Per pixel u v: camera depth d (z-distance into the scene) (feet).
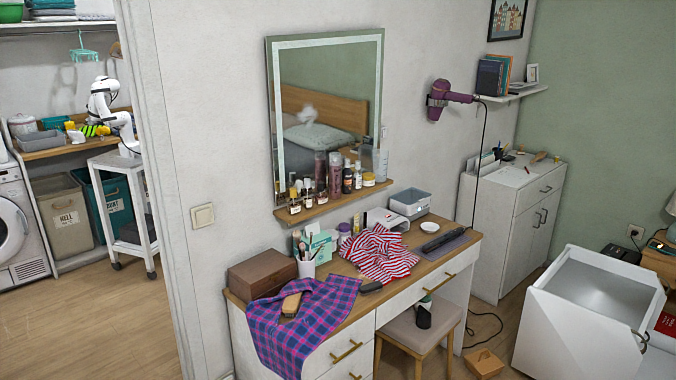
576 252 7.816
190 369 5.719
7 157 8.915
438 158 8.213
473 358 7.538
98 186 9.435
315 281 5.633
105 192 10.500
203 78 4.605
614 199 9.007
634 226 8.847
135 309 9.032
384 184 6.646
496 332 8.447
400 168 7.479
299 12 5.177
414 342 6.134
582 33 8.598
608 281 7.269
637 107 8.276
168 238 4.922
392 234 6.455
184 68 4.436
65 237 10.196
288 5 5.047
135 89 4.355
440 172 8.409
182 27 4.304
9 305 9.135
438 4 6.890
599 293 6.974
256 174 5.440
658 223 8.553
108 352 7.943
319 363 4.888
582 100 8.929
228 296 5.459
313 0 5.262
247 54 4.873
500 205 8.418
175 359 7.795
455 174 8.826
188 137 4.683
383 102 6.678
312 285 5.586
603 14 8.260
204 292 5.425
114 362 7.727
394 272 5.796
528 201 8.483
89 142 9.745
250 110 5.111
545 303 6.623
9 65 9.931
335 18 5.571
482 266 9.112
